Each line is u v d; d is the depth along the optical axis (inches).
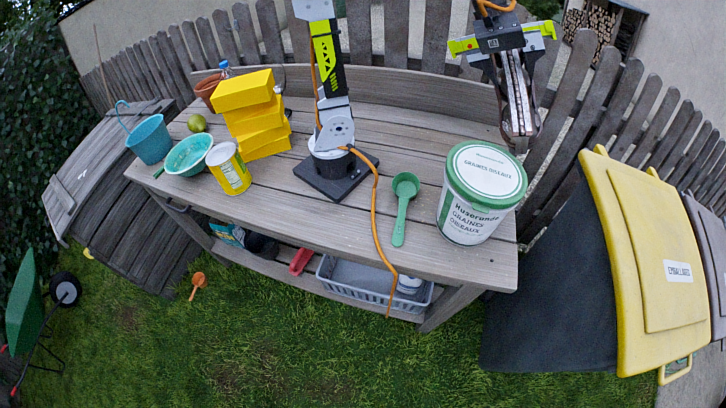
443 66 26.36
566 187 32.19
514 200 12.07
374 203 19.48
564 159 28.85
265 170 23.02
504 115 14.35
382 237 18.02
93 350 33.10
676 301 6.67
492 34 9.76
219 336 41.05
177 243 45.21
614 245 11.54
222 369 36.79
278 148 24.07
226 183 19.93
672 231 10.10
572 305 15.90
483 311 40.84
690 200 11.82
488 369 31.05
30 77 25.45
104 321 38.59
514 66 13.32
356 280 38.81
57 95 40.54
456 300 21.64
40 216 40.61
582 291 15.03
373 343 40.38
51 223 20.16
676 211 11.11
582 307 14.33
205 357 37.19
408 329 40.81
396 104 28.05
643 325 7.36
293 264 37.76
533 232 43.19
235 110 19.66
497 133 24.82
